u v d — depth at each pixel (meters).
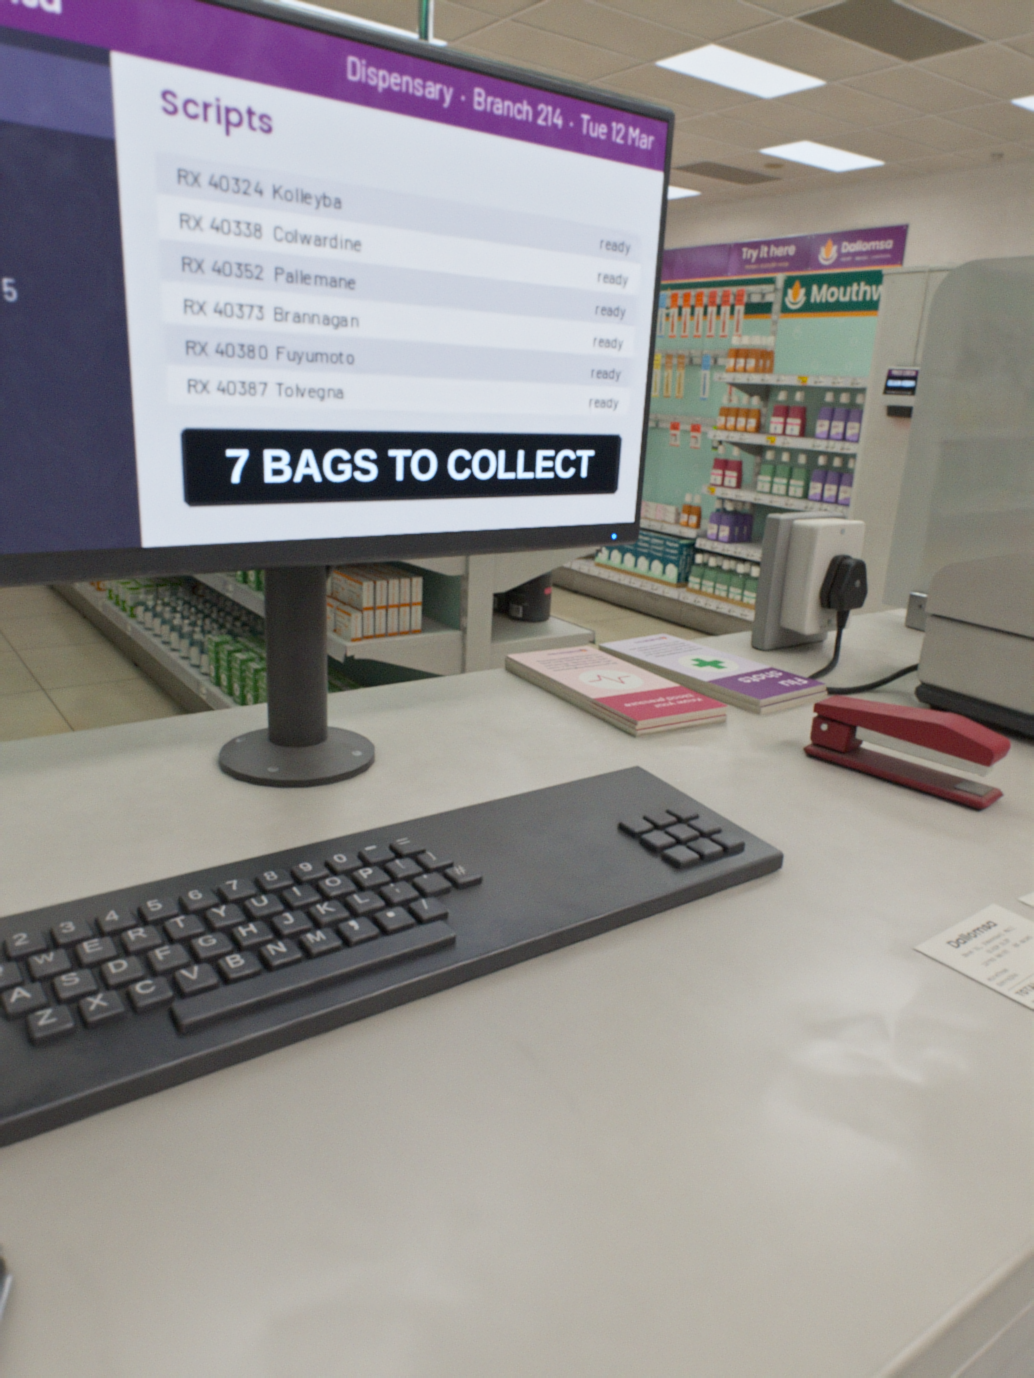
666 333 5.538
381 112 0.544
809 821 0.645
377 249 0.564
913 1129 0.377
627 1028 0.428
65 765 0.673
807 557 1.016
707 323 5.050
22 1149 0.346
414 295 0.585
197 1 0.479
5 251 0.461
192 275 0.511
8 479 0.487
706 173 10.060
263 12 0.497
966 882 0.574
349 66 0.528
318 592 0.660
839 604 1.012
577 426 0.680
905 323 3.854
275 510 0.571
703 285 5.270
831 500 4.344
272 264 0.533
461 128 0.573
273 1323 0.288
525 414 0.652
